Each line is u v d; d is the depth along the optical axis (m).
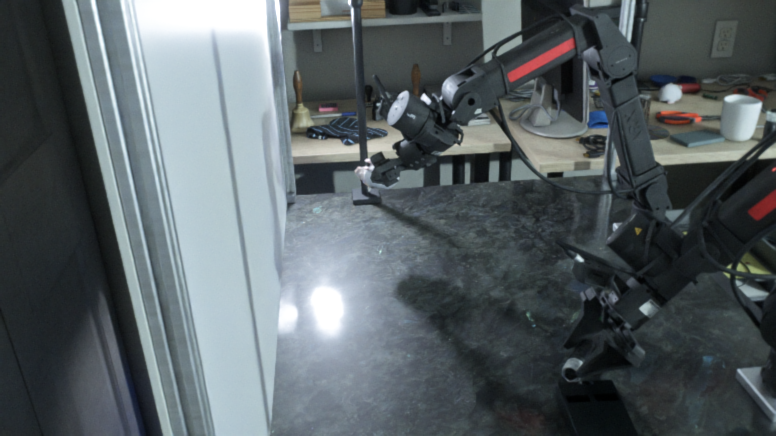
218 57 0.700
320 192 2.301
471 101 1.126
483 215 1.460
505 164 2.207
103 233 1.262
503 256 1.305
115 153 0.335
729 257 0.873
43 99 1.064
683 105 1.992
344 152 1.748
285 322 1.138
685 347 1.046
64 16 1.092
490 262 1.287
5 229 0.913
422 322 1.125
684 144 1.709
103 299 1.266
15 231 0.941
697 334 1.073
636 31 2.078
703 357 1.023
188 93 0.536
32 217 0.996
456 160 2.188
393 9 1.962
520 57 1.105
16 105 0.973
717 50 2.200
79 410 1.122
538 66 1.117
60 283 1.095
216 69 0.682
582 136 1.794
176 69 0.498
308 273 1.273
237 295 0.713
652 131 1.811
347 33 2.079
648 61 2.201
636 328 0.959
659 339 1.065
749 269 1.950
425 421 0.925
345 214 1.485
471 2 2.072
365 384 0.995
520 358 1.036
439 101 1.109
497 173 2.328
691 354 1.030
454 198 1.539
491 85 1.113
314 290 1.221
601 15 1.083
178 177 0.480
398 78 2.154
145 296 0.371
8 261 0.915
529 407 0.942
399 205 1.516
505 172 2.219
